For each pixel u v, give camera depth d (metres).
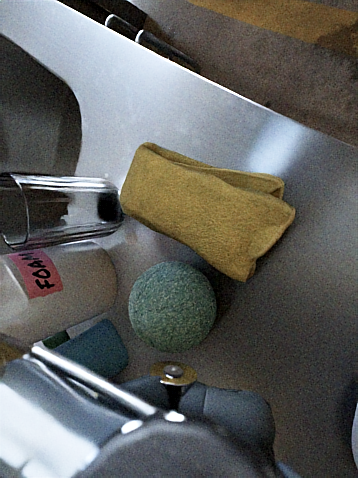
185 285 0.189
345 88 0.891
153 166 0.198
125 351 0.321
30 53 0.359
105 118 0.286
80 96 0.308
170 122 0.233
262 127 0.185
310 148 0.169
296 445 0.205
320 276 0.176
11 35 0.381
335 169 0.162
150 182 0.201
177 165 0.194
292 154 0.176
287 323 0.194
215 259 0.177
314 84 0.940
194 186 0.180
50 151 0.818
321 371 0.185
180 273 0.196
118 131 0.277
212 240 0.176
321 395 0.188
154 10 1.309
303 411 0.197
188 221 0.185
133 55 0.249
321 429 0.191
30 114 0.726
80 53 0.296
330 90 0.915
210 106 0.207
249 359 0.218
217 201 0.171
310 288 0.181
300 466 0.205
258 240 0.162
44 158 0.819
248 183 0.179
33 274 0.250
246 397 0.078
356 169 0.156
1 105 0.677
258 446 0.072
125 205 0.223
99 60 0.279
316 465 0.198
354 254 0.163
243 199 0.162
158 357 0.288
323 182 0.167
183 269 0.201
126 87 0.260
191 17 1.194
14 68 0.650
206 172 0.197
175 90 0.226
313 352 0.186
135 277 0.294
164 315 0.182
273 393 0.209
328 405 0.186
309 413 0.195
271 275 0.196
